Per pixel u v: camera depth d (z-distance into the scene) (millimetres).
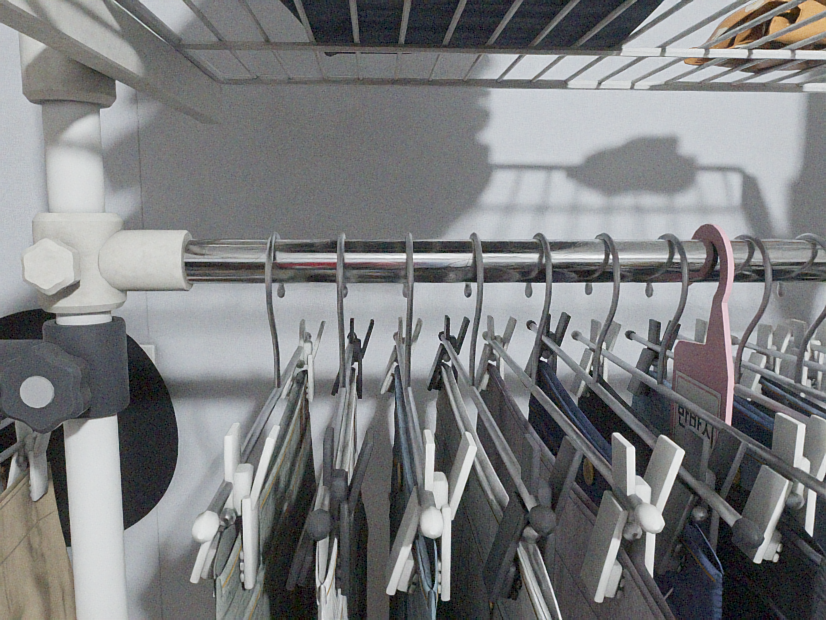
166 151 784
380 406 839
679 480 295
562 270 389
